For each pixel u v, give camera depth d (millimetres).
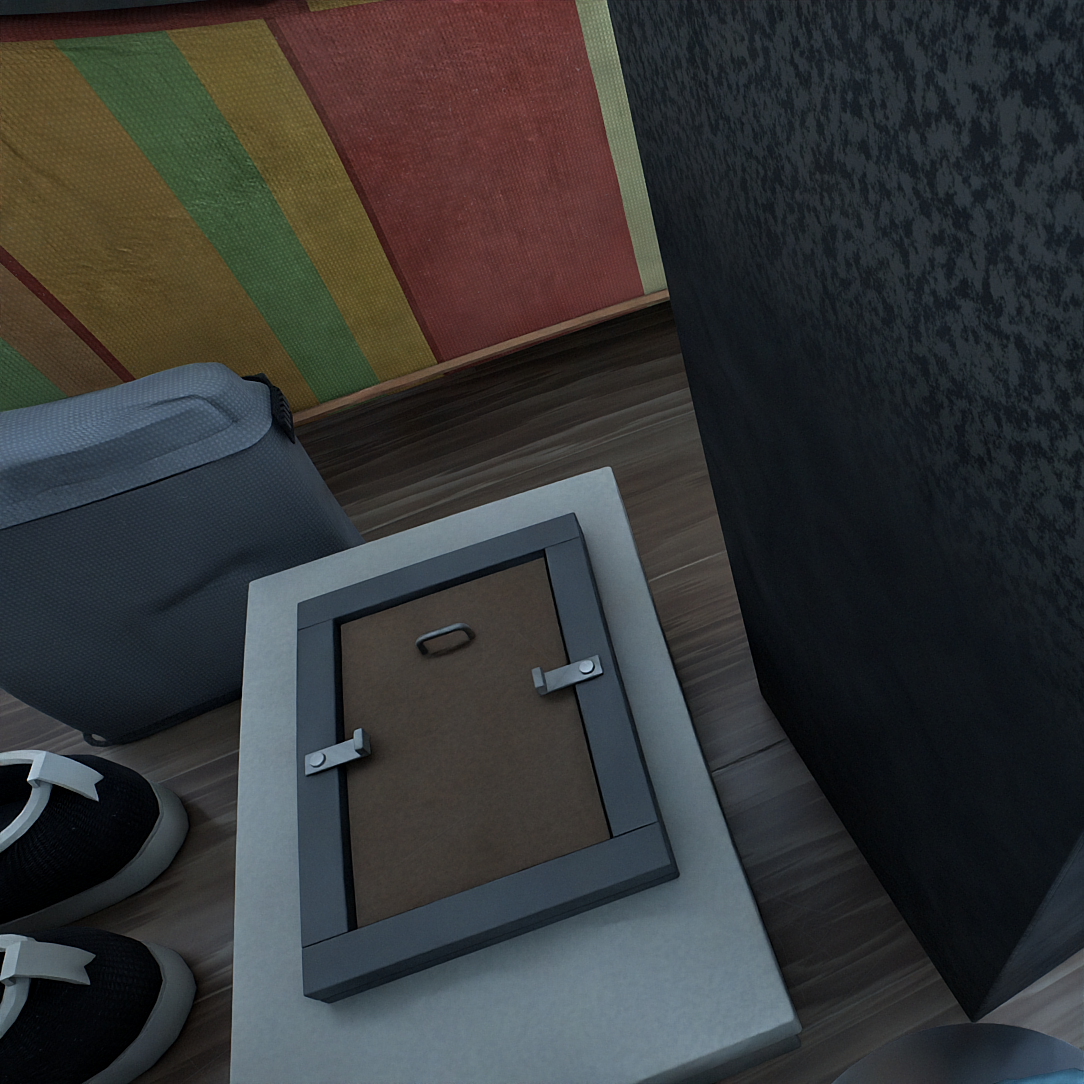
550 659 347
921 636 198
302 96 355
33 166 333
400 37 356
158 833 395
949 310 122
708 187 186
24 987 298
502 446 594
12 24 309
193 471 358
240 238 384
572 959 287
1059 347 104
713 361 250
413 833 301
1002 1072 97
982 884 248
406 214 414
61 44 312
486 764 318
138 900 395
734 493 304
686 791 326
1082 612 129
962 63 93
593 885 287
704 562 529
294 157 371
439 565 372
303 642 347
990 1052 102
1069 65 79
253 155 363
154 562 379
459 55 373
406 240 424
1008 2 82
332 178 385
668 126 191
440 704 334
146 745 448
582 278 494
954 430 138
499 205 435
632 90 202
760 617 368
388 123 379
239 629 434
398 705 333
